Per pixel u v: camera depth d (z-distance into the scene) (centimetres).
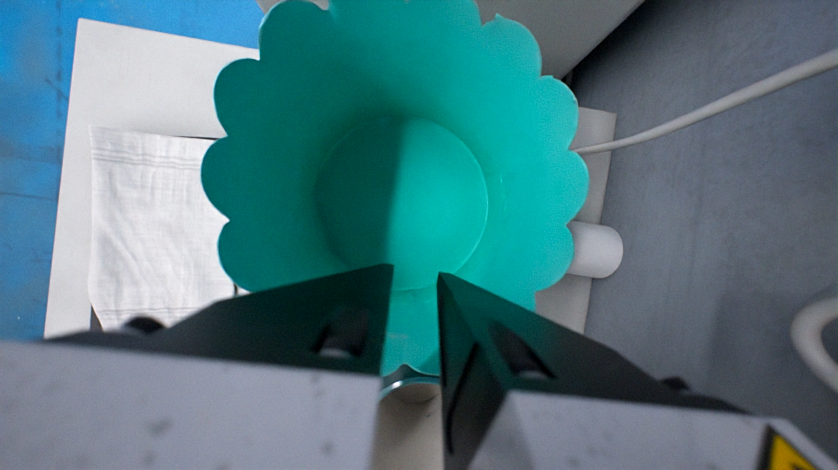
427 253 25.1
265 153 16.2
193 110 23.7
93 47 23.0
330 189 24.2
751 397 14.6
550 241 15.4
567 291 26.6
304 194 21.5
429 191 25.0
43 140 91.9
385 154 24.6
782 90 15.0
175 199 22.4
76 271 23.5
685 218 19.3
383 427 20.9
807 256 13.3
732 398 15.4
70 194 23.3
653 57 24.0
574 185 14.2
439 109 22.6
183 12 93.6
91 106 23.2
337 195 24.2
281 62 14.2
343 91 19.3
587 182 13.3
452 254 25.4
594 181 26.4
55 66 91.4
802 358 9.7
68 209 23.3
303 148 20.4
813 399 12.5
